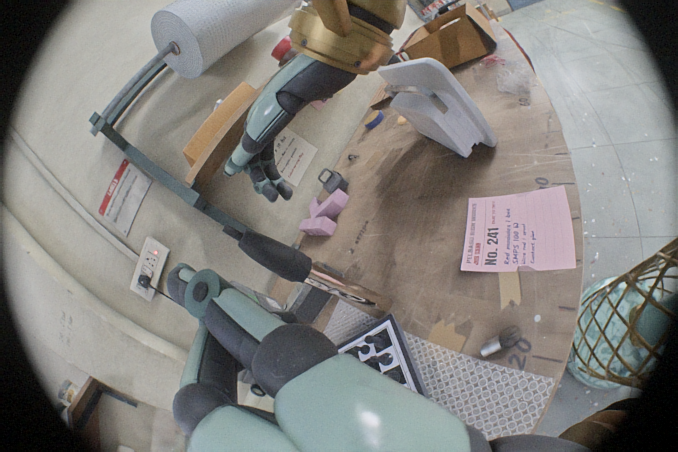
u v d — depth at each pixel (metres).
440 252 0.261
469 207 0.248
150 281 0.380
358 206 0.491
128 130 0.350
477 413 0.098
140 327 0.345
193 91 0.479
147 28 0.288
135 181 0.382
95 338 0.187
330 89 0.108
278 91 0.105
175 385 0.325
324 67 0.091
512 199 0.203
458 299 0.203
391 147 0.521
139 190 0.393
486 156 0.268
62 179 0.183
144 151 0.398
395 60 0.369
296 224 0.704
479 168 0.271
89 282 0.247
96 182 0.286
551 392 0.058
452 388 0.139
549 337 0.093
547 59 0.802
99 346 0.189
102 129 0.194
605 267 0.296
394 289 0.287
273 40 0.631
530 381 0.082
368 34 0.071
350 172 0.632
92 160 0.268
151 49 0.334
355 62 0.084
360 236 0.423
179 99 0.452
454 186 0.297
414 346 0.208
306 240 0.613
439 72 0.185
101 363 0.172
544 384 0.069
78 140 0.215
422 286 0.254
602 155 0.397
